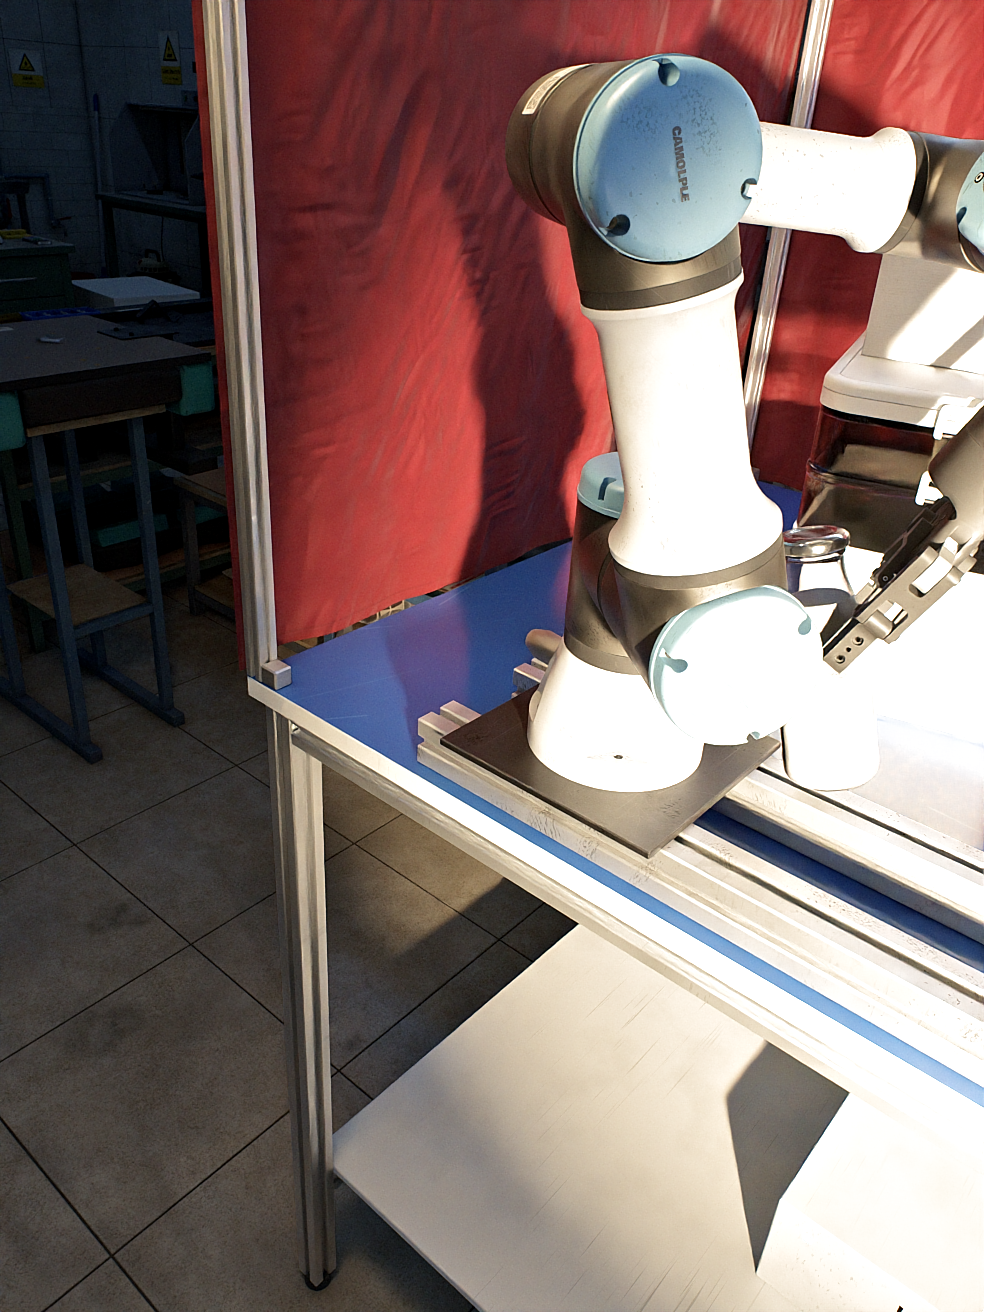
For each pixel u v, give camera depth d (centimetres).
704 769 70.4
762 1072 136.3
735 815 72.6
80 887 192.1
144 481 216.3
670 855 62.8
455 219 88.7
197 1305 126.9
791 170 51.2
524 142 48.2
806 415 138.1
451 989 175.5
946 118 116.1
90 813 211.9
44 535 204.1
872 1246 101.3
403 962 180.4
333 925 187.4
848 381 77.8
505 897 197.1
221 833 208.8
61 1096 152.0
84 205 668.2
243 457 76.7
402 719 82.3
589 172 38.9
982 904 62.1
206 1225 136.0
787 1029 61.6
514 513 110.2
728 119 38.5
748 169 39.6
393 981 176.3
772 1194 120.6
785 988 58.9
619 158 38.5
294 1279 130.5
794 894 60.4
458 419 98.3
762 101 119.4
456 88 83.5
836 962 57.0
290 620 91.9
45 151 637.4
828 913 59.2
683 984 65.5
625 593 52.4
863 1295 101.9
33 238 398.6
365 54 75.2
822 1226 102.9
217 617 295.3
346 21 72.9
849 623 59.8
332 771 230.7
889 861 65.4
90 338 212.0
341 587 93.6
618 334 44.8
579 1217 116.6
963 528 55.0
